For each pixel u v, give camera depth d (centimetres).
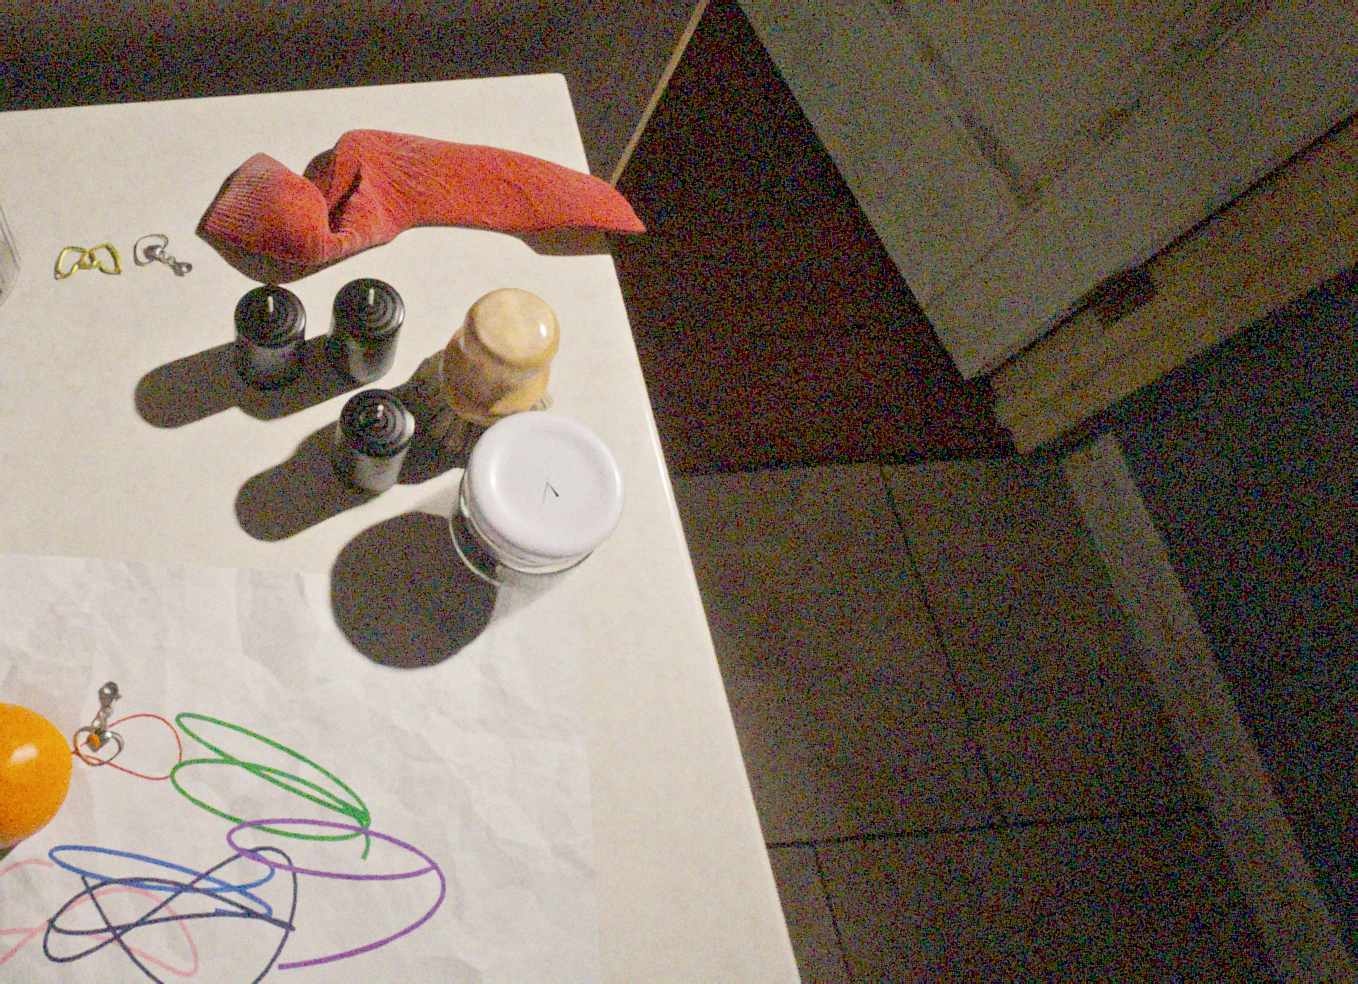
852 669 139.1
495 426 48.6
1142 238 123.4
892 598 142.9
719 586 143.9
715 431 153.2
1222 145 112.4
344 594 51.6
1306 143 107.4
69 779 46.1
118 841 47.2
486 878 46.4
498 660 50.2
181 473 54.4
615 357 56.8
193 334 57.7
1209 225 120.4
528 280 58.8
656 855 46.7
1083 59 125.6
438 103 64.0
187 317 58.1
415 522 53.2
